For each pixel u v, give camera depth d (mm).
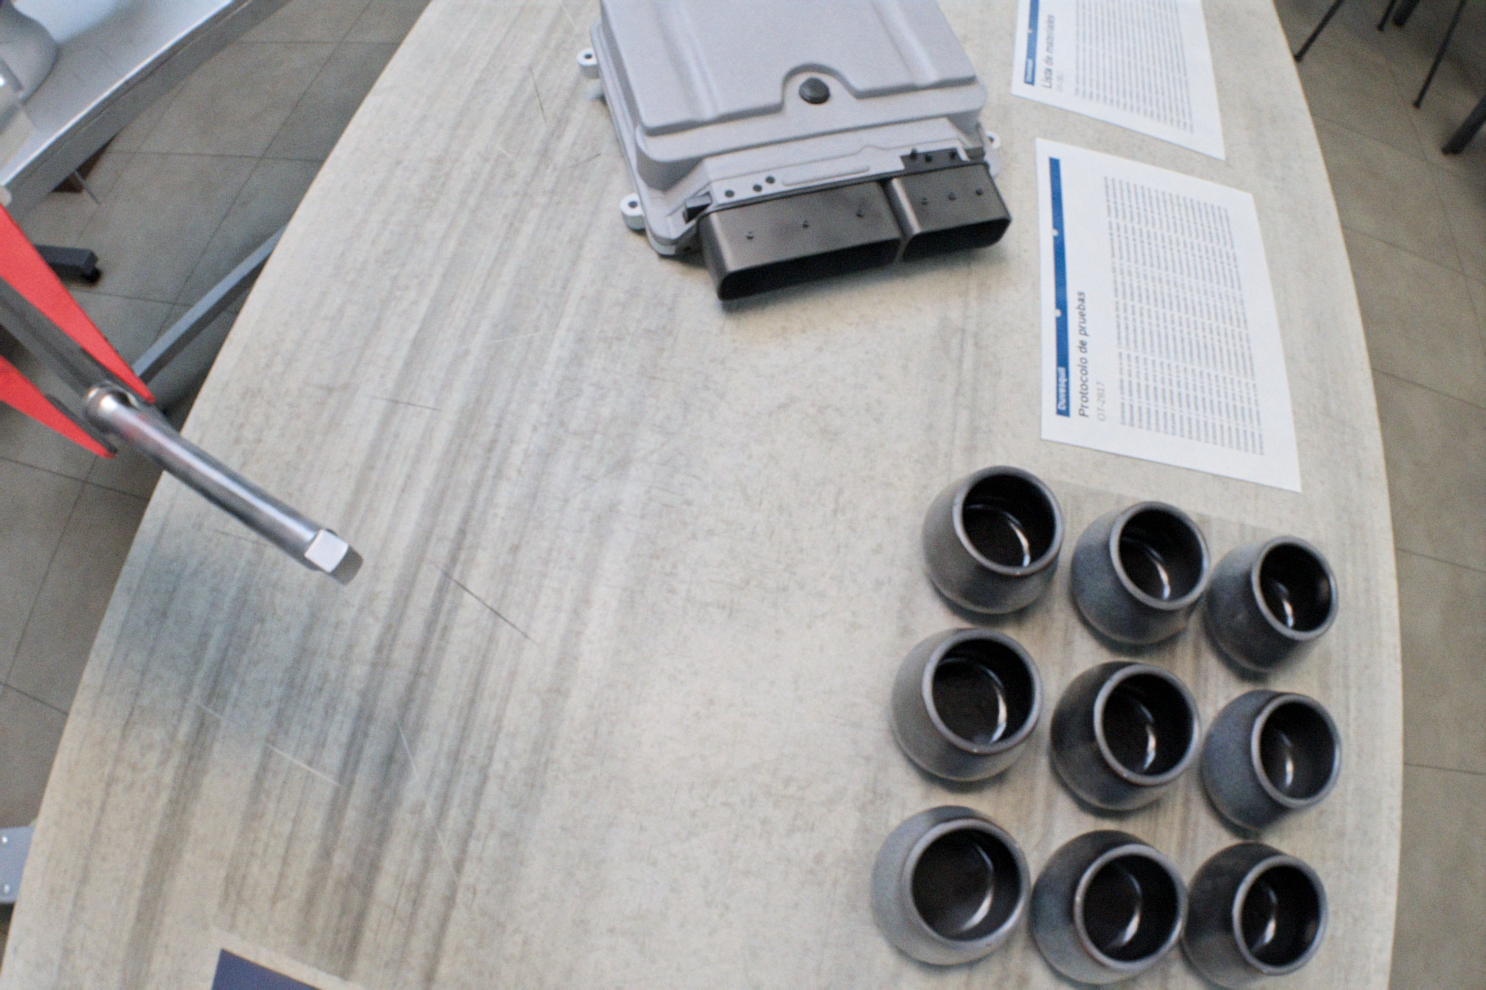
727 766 485
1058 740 460
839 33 602
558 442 564
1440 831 1267
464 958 440
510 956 441
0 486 1540
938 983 436
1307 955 378
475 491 550
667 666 507
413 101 697
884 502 548
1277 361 595
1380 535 540
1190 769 479
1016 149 675
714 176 576
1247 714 443
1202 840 462
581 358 589
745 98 580
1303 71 2092
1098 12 761
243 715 491
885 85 590
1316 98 2043
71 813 460
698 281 615
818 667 507
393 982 433
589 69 654
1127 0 775
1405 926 1203
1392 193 1904
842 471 557
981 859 456
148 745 481
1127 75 721
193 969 428
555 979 437
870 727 493
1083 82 713
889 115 595
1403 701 1371
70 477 1548
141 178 1882
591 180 654
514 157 666
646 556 534
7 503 1525
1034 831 468
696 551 535
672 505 547
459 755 485
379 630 514
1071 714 454
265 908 446
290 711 493
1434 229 1862
